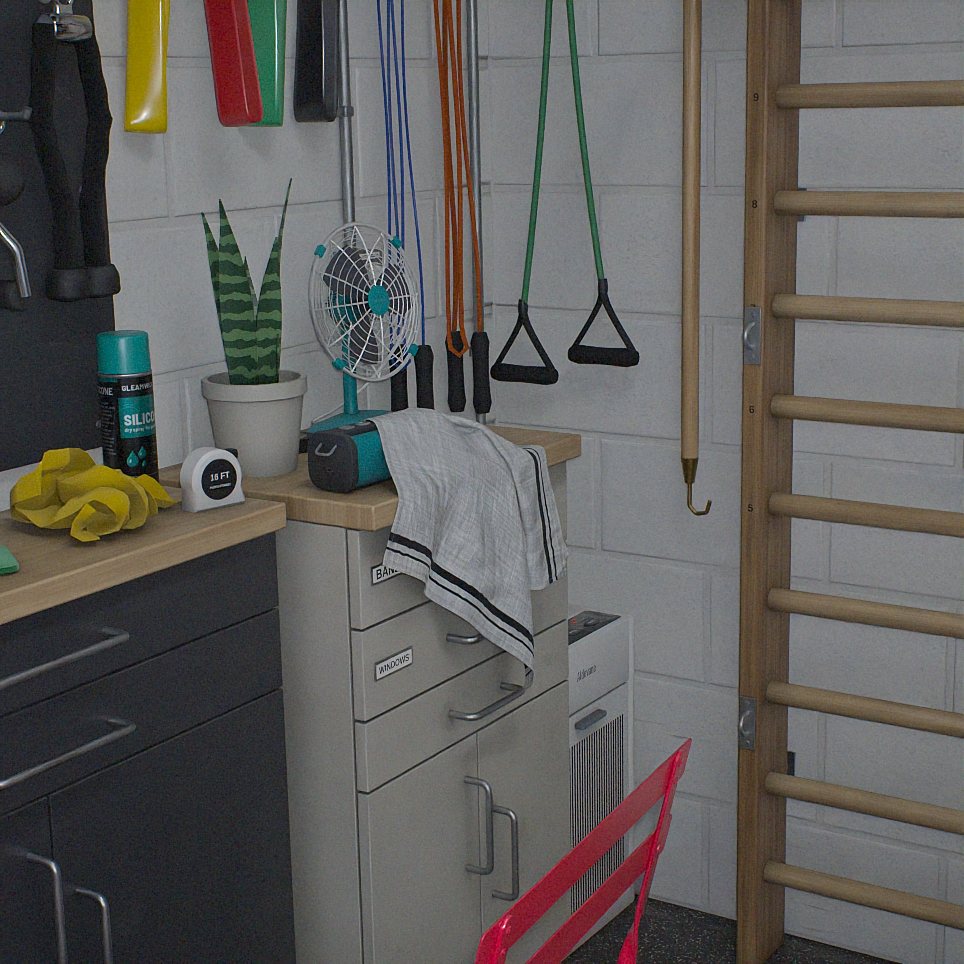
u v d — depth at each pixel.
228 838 2.082
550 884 1.314
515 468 2.290
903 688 2.674
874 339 2.590
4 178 1.930
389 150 2.577
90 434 2.162
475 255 2.735
